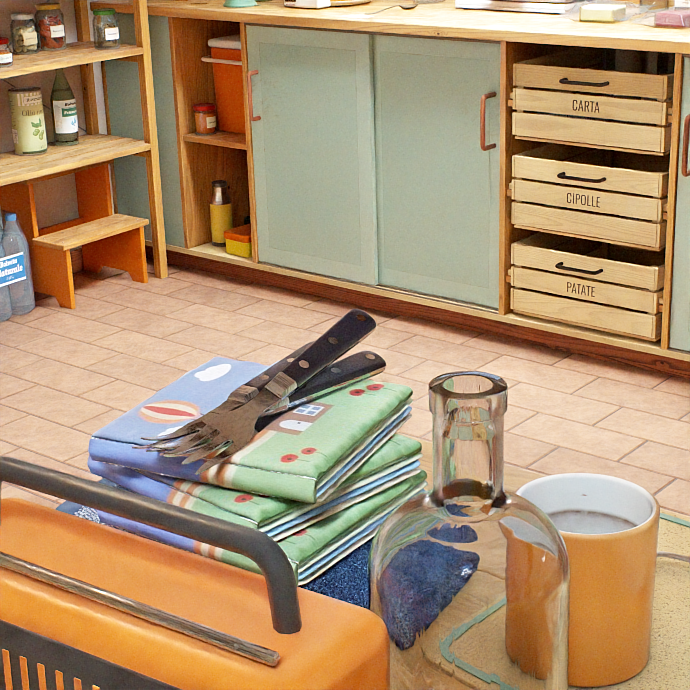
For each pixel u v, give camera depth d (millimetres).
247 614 597
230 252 4650
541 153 3910
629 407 3547
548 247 4037
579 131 3658
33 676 626
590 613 750
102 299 4529
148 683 582
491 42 3750
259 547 577
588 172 3675
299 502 828
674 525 945
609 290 3734
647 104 3515
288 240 4432
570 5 3935
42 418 3605
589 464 3236
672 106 3507
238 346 4066
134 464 850
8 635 628
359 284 4288
